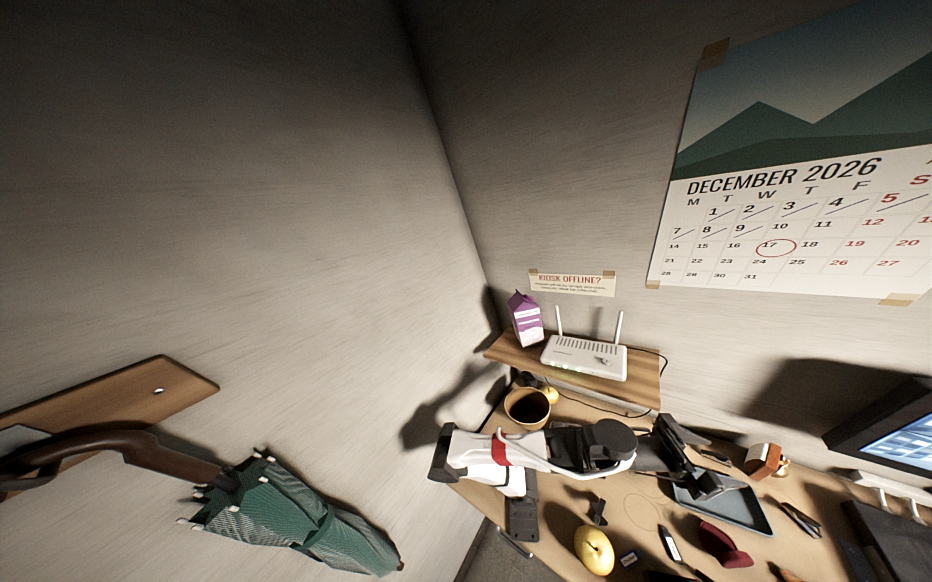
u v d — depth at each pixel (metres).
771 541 0.458
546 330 0.714
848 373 0.391
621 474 0.603
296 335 0.324
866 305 0.327
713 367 0.512
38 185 0.175
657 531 0.497
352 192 0.359
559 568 0.473
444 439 0.448
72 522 0.205
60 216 0.183
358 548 0.391
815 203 0.290
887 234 0.278
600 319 0.586
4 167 0.165
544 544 0.509
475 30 0.349
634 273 0.466
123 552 0.229
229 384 0.275
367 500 0.461
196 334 0.249
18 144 0.167
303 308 0.327
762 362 0.451
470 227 0.608
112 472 0.218
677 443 0.340
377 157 0.384
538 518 0.551
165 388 0.226
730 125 0.285
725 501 0.520
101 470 0.213
